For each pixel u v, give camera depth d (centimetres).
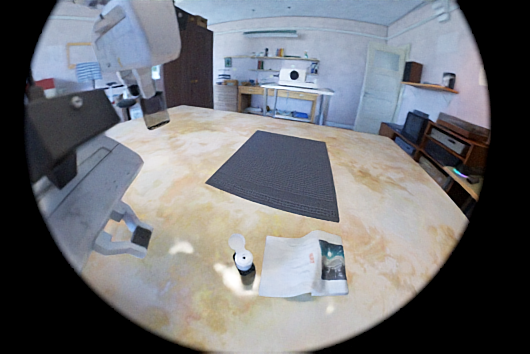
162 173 37.2
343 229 23.1
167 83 143.3
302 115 325.0
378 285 11.0
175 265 15.6
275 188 35.7
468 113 61.1
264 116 105.8
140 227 9.7
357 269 14.8
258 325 8.8
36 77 76.1
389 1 139.8
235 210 28.7
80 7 108.0
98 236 5.9
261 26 334.0
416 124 113.6
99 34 10.9
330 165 45.7
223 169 42.2
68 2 84.4
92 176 8.5
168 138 59.3
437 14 78.5
